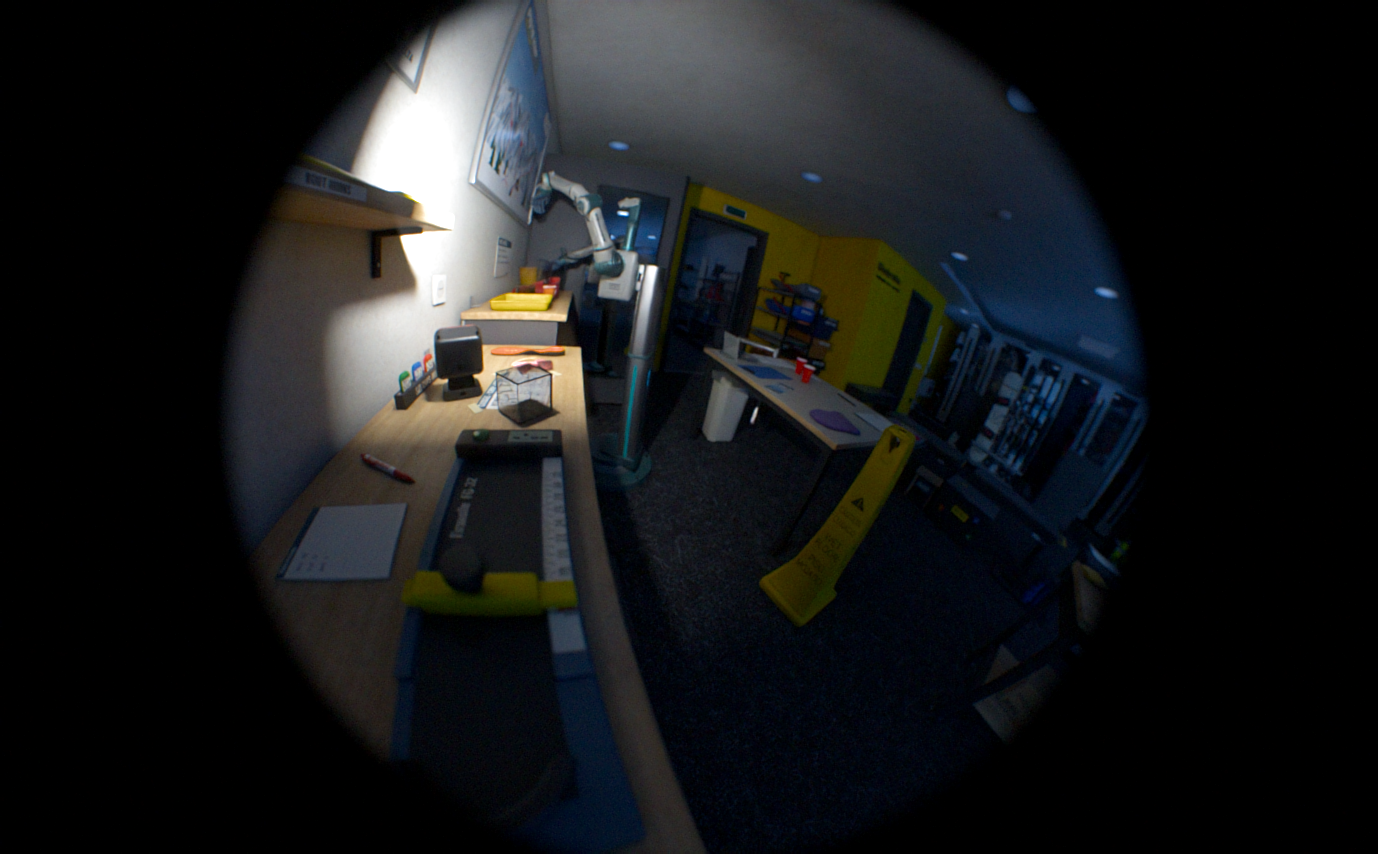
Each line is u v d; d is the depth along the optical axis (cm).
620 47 66.0
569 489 34.4
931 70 36.8
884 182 140.8
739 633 94.7
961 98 40.6
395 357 42.1
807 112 98.2
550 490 30.2
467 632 14.0
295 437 16.2
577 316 205.3
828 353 365.0
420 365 44.3
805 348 335.4
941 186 107.3
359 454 25.6
